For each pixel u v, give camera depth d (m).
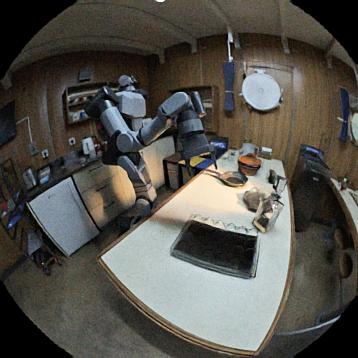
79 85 0.900
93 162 1.093
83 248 1.125
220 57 1.112
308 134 0.962
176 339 0.431
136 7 0.293
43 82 0.523
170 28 0.716
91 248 1.151
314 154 0.987
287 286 0.261
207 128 1.670
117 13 0.264
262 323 0.170
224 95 1.378
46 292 0.398
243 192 0.813
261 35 0.628
